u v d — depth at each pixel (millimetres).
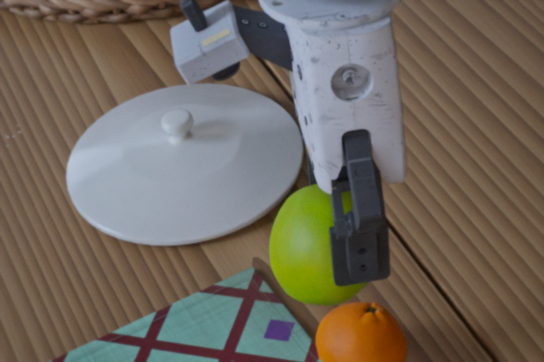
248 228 1012
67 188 1068
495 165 1038
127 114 1103
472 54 1147
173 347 925
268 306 945
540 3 1194
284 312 939
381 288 952
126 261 999
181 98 1108
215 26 689
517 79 1115
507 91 1105
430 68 1138
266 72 1156
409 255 974
